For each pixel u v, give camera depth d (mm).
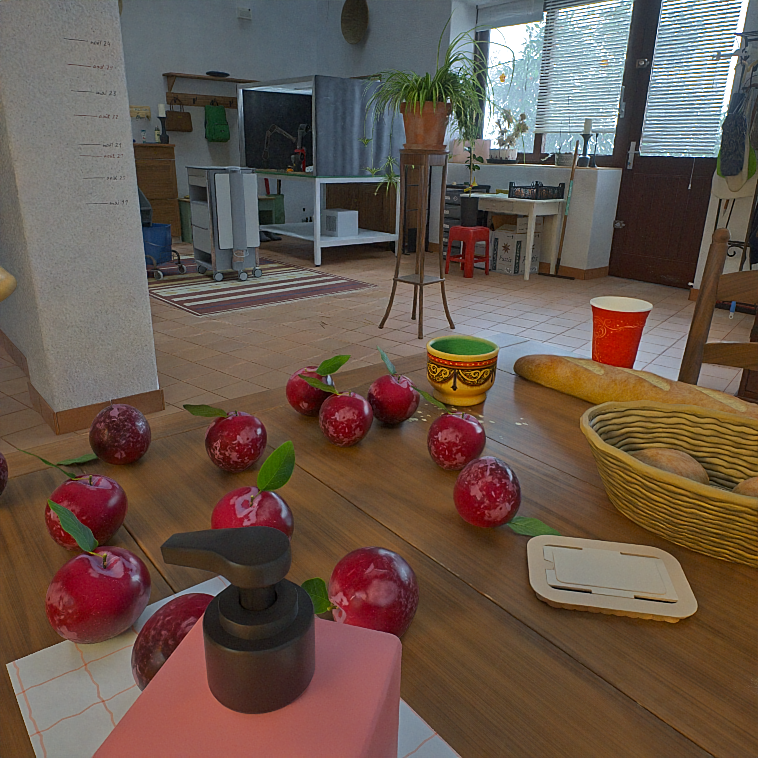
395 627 374
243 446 574
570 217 5527
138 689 359
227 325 3873
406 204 6506
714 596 449
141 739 185
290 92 6631
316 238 5756
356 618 368
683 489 469
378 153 5905
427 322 4054
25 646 389
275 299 4549
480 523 500
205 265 5182
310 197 8296
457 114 3338
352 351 3436
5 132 2043
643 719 350
